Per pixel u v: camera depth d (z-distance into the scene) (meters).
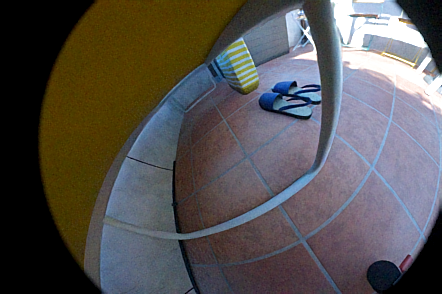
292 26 0.738
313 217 0.131
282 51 0.747
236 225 0.177
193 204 0.277
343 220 0.093
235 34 0.091
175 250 0.153
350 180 0.125
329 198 0.135
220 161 0.328
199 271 0.118
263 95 0.354
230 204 0.229
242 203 0.218
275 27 0.489
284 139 0.264
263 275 0.088
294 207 0.163
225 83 0.889
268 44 0.638
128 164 0.201
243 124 0.378
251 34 0.511
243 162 0.285
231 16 0.056
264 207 0.177
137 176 0.219
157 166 0.341
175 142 0.598
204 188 0.295
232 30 0.086
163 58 0.057
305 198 0.162
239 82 0.427
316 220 0.125
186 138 0.574
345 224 0.086
